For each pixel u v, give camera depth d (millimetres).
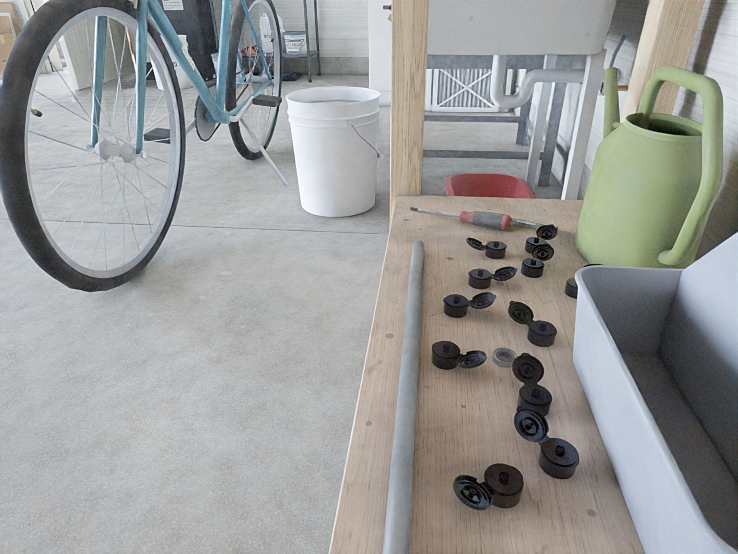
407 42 947
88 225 1582
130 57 4415
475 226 956
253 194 1803
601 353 488
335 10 4066
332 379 940
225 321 1111
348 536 417
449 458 485
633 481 416
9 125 812
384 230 1519
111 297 1205
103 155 1133
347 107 1429
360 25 4101
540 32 1062
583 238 825
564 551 403
